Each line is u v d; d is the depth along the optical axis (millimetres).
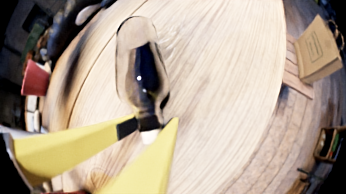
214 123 82
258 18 95
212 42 99
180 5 121
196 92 91
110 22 147
